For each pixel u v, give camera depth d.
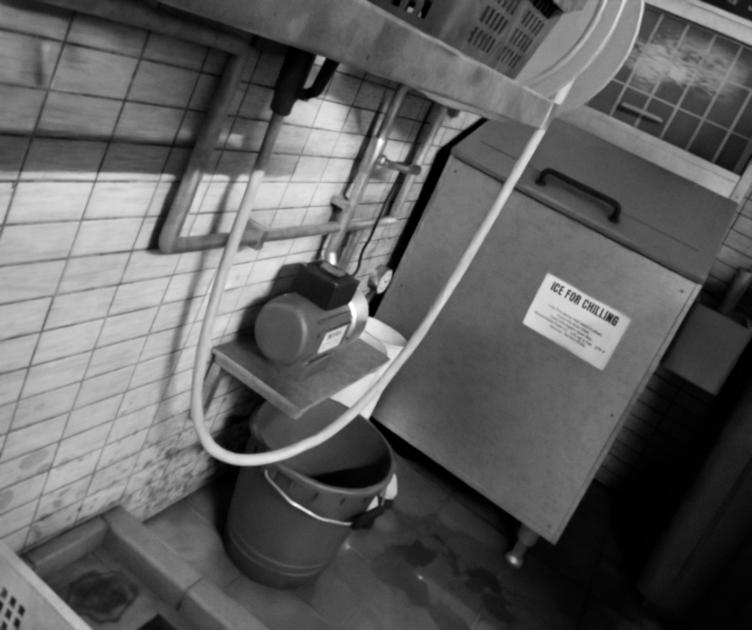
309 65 0.949
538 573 1.718
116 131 0.813
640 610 1.752
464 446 1.690
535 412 1.622
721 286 2.152
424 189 1.790
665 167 1.801
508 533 1.818
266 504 1.270
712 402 2.173
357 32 0.325
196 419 1.098
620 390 1.550
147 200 0.914
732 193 1.746
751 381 1.632
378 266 1.394
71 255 0.846
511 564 1.697
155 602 1.120
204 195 1.011
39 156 0.738
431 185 1.822
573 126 1.855
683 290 1.494
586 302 1.569
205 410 1.286
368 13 0.326
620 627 1.655
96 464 1.105
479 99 0.513
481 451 1.674
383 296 1.918
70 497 1.085
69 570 1.101
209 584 1.145
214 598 1.123
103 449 1.102
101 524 1.159
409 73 0.392
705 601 1.691
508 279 1.634
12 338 0.826
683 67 1.789
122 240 0.910
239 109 0.985
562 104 1.148
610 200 1.531
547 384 1.609
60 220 0.805
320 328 1.212
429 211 1.701
